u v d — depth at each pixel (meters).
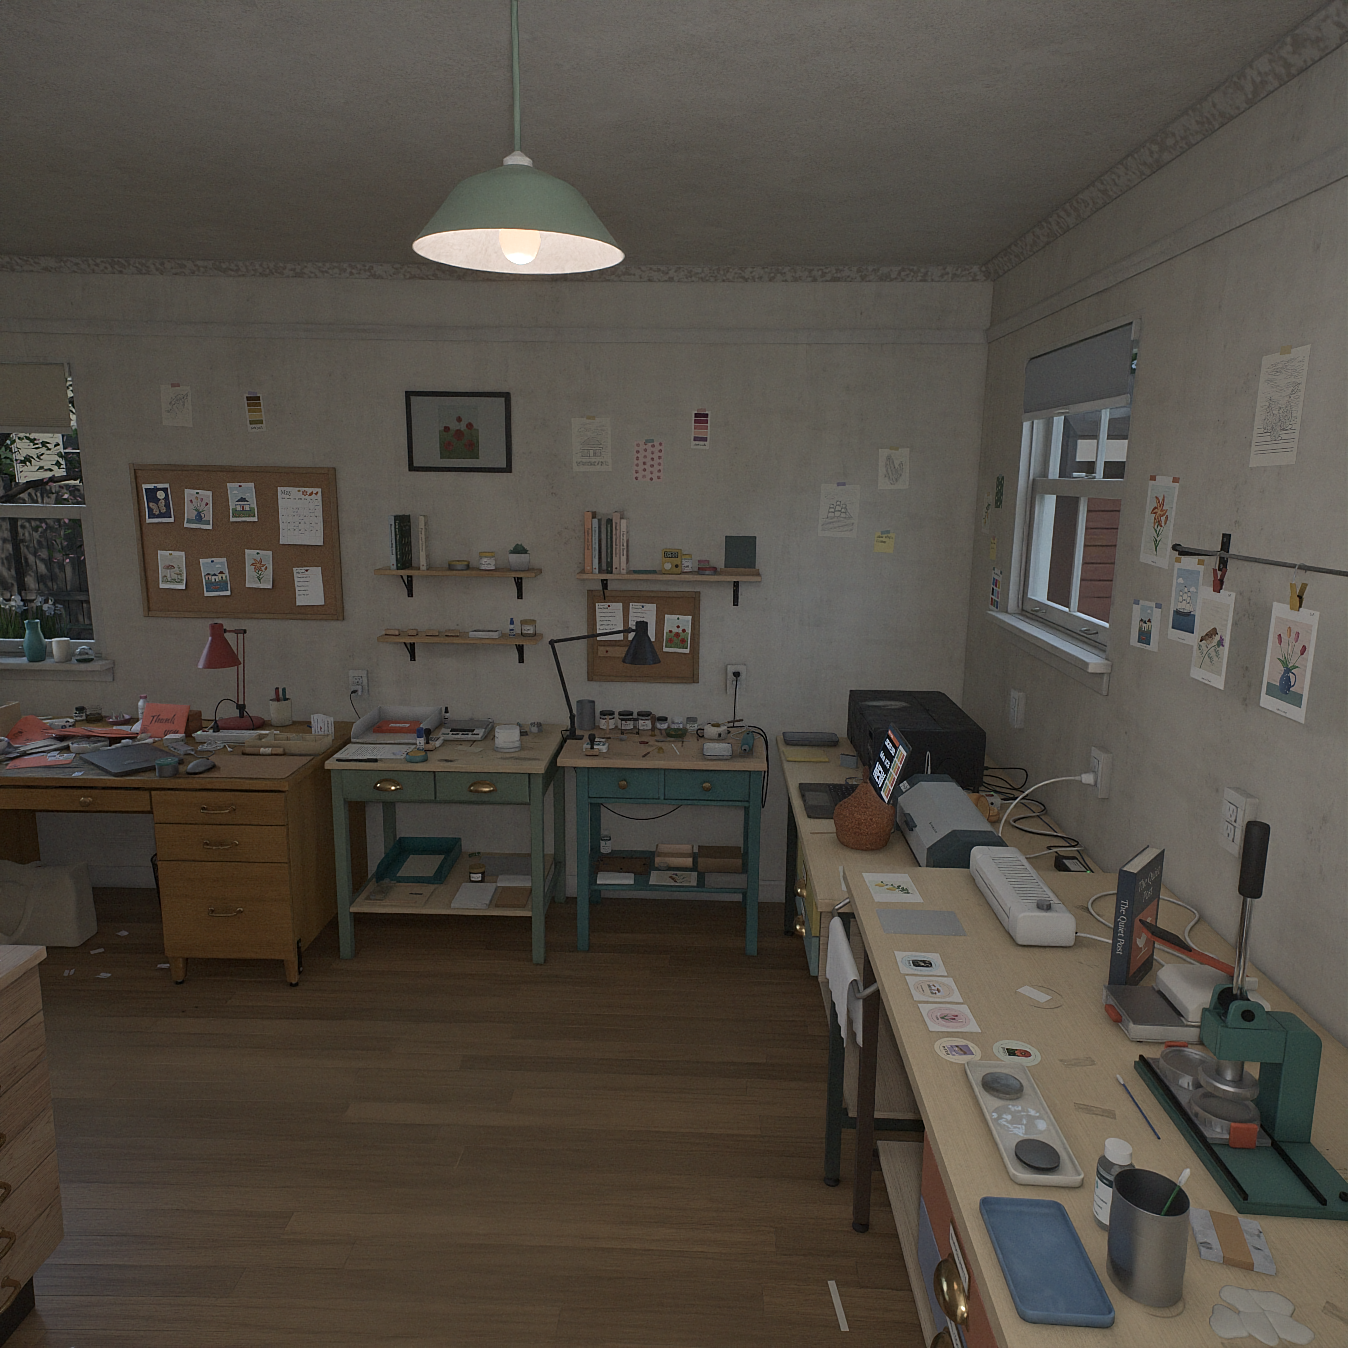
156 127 2.322
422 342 3.841
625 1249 2.349
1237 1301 1.122
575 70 1.935
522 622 3.933
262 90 2.075
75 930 3.778
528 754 3.653
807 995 3.472
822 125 2.220
